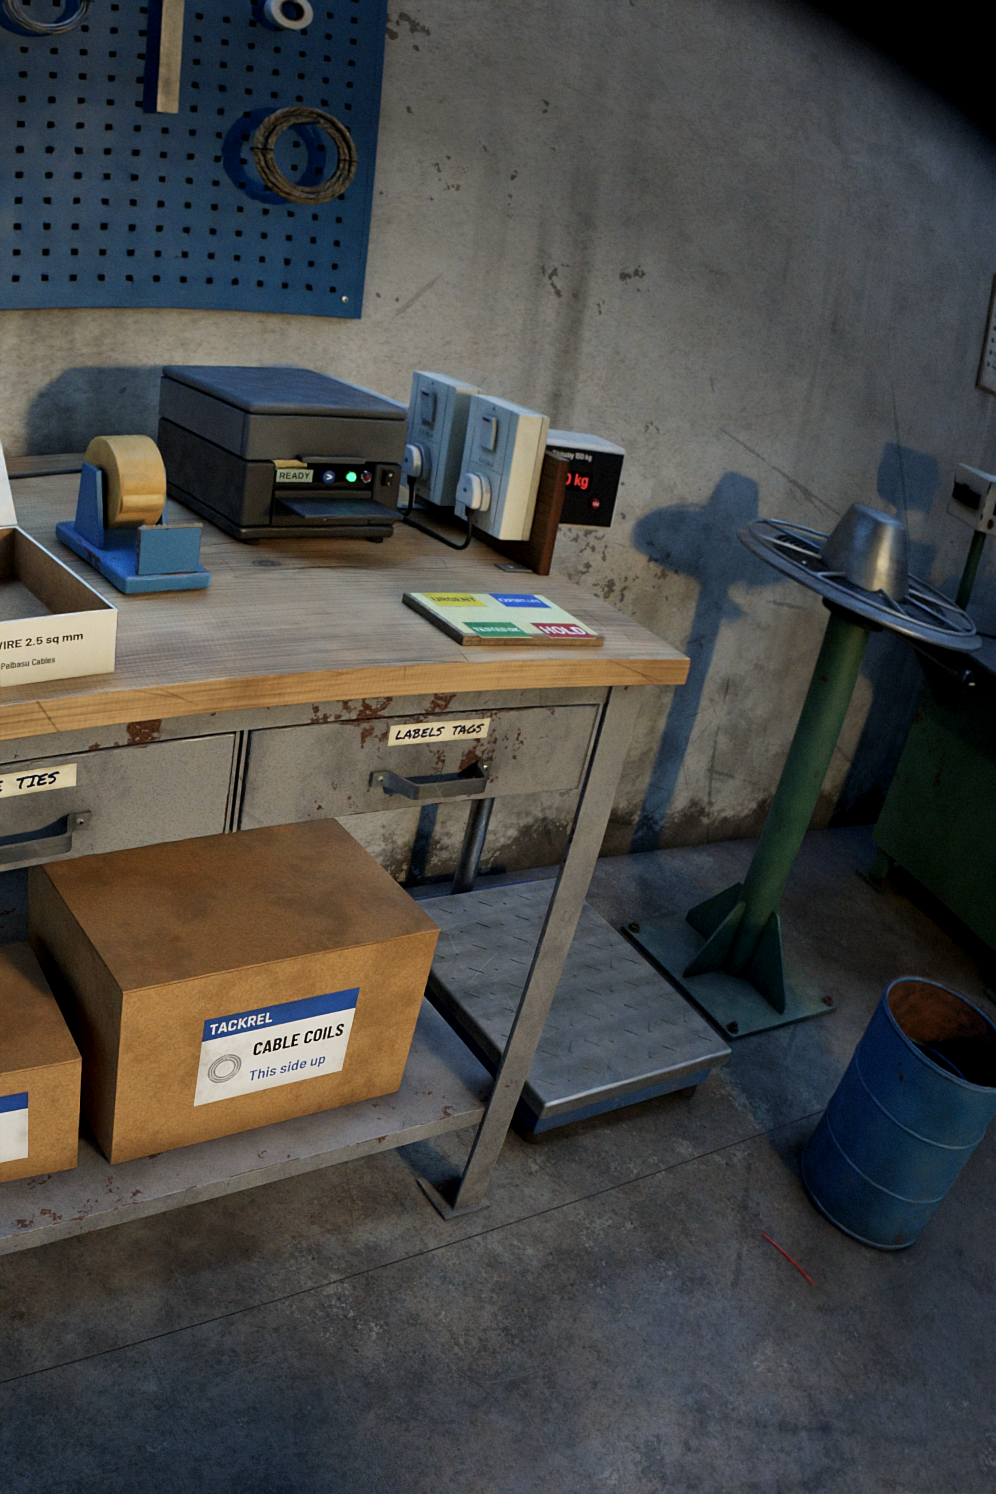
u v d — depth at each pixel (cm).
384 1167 180.1
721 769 238.9
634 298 152.0
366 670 101.6
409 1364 156.3
